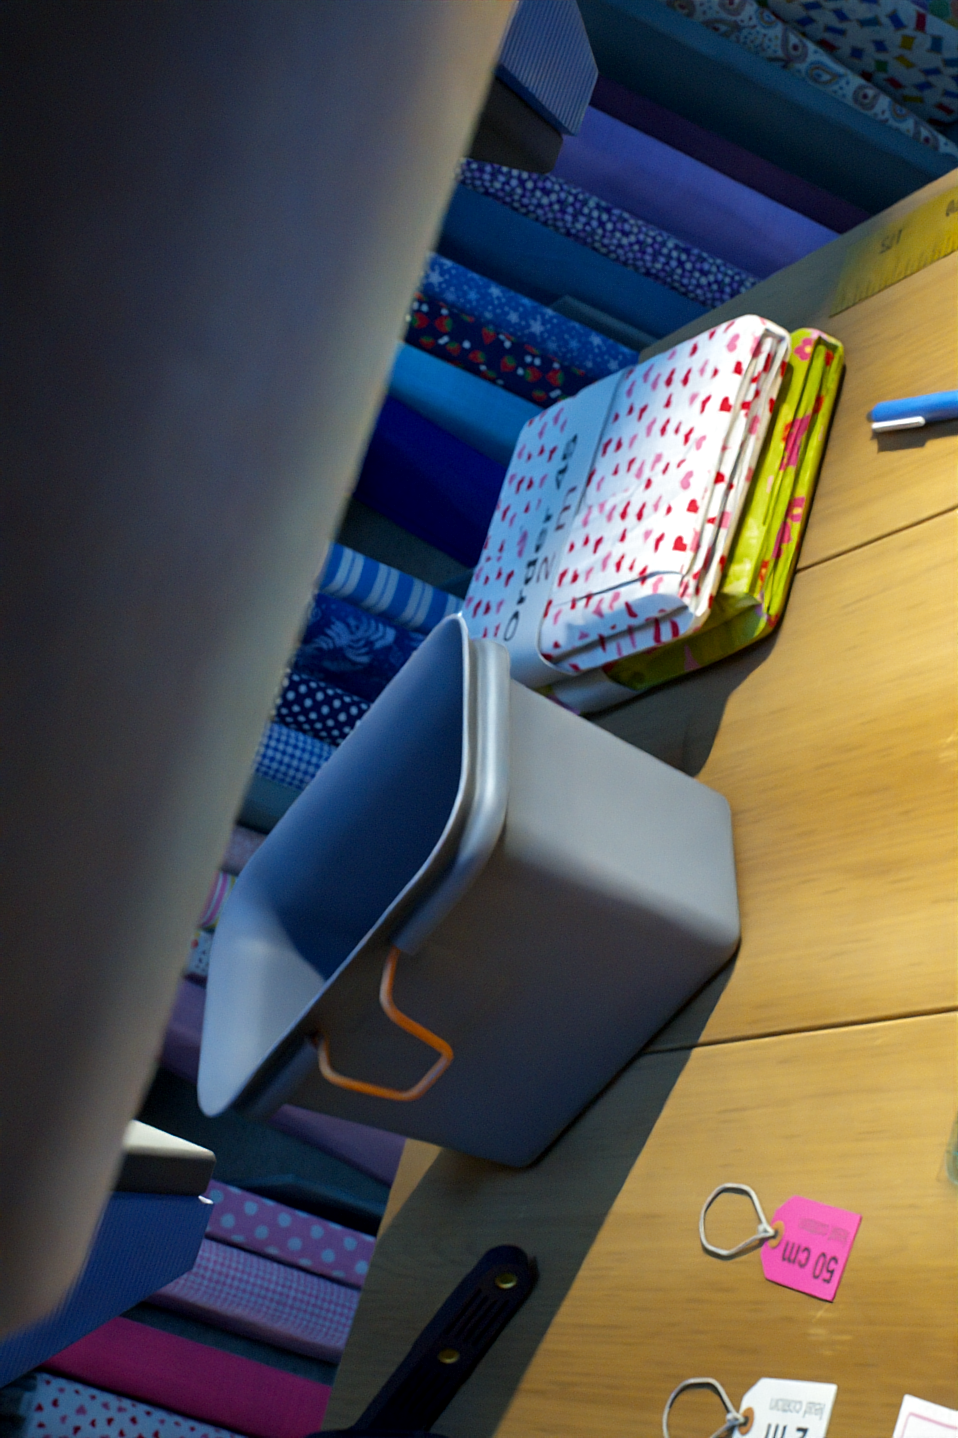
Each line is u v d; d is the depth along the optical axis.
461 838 1.073
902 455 1.181
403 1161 1.350
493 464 2.740
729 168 2.913
